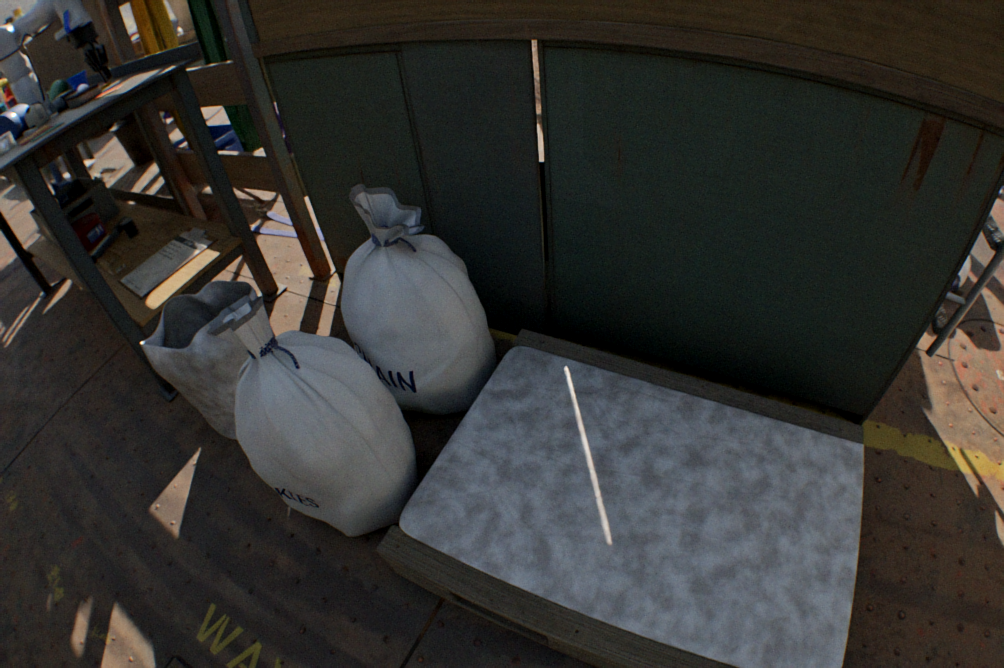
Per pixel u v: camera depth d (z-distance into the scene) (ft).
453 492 2.831
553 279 3.742
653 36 2.153
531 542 2.569
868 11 1.572
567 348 3.602
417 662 2.505
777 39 1.884
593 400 3.230
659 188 2.814
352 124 3.535
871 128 1.956
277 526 3.192
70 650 2.368
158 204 6.195
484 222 3.621
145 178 7.011
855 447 2.717
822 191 2.318
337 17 2.835
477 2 2.418
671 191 2.789
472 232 3.748
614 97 2.543
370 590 2.846
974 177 1.783
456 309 3.127
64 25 2.500
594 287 3.606
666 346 3.671
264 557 3.017
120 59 4.185
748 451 2.820
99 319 5.266
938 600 2.248
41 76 5.401
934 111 1.717
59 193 5.501
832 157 2.167
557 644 2.325
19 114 2.908
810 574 2.210
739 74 2.132
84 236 4.783
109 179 7.482
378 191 2.909
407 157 3.537
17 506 3.253
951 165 1.824
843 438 2.790
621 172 2.860
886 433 3.229
